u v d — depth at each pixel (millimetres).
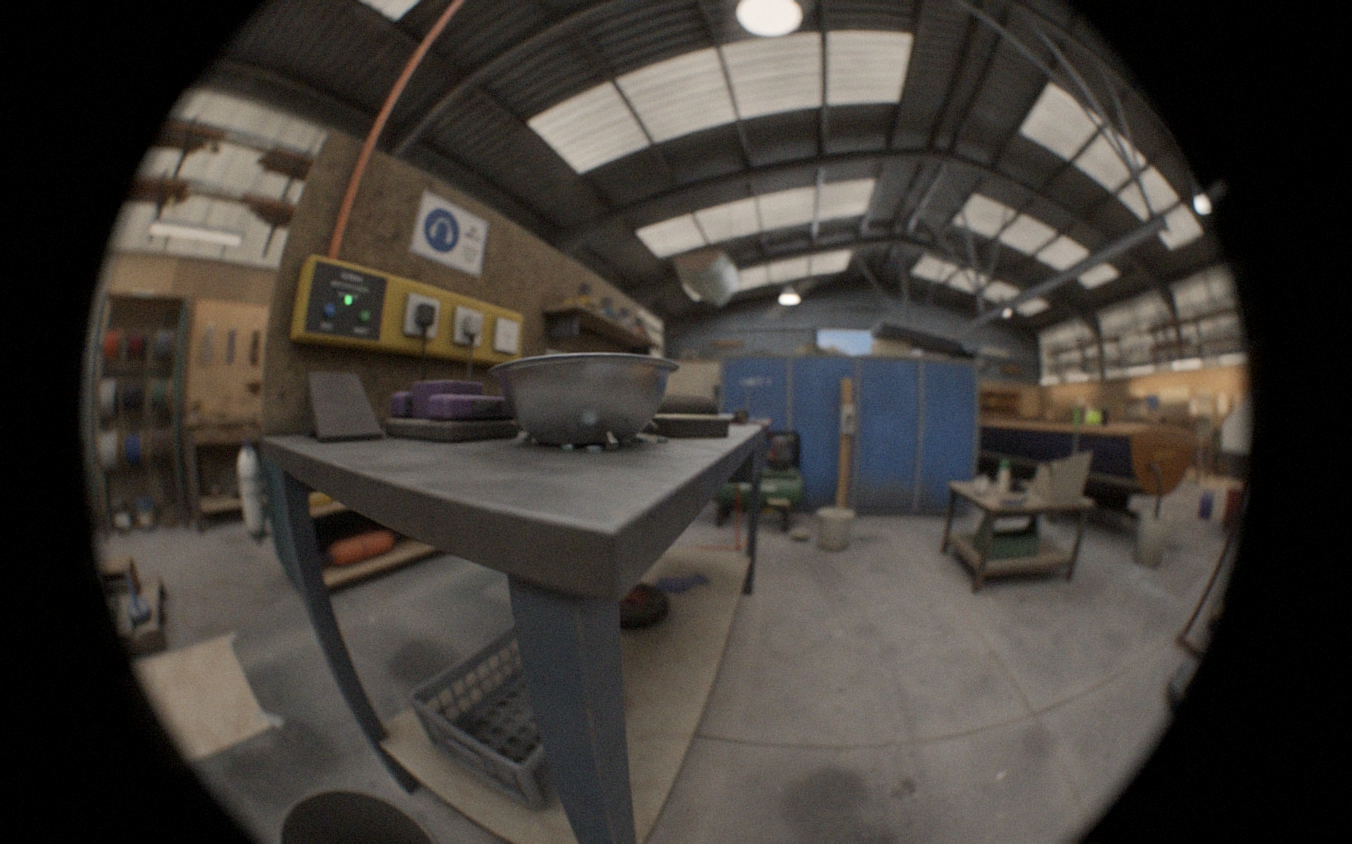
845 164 4759
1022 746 362
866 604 1500
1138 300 3179
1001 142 3054
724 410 1732
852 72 2919
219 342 1442
